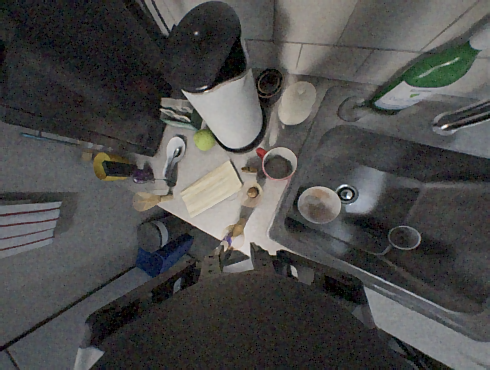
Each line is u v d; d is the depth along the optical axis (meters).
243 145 0.309
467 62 0.158
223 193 0.363
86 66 0.228
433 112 0.239
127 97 0.300
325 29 0.213
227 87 0.147
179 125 0.379
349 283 0.052
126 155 0.483
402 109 0.247
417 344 0.258
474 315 0.232
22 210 0.452
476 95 0.222
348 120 0.274
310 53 0.257
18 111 0.188
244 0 0.215
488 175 0.259
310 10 0.198
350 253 0.356
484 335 0.229
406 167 0.343
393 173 0.396
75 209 0.627
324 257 0.300
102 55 0.240
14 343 0.603
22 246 0.477
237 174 0.358
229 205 0.368
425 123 0.243
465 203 0.294
